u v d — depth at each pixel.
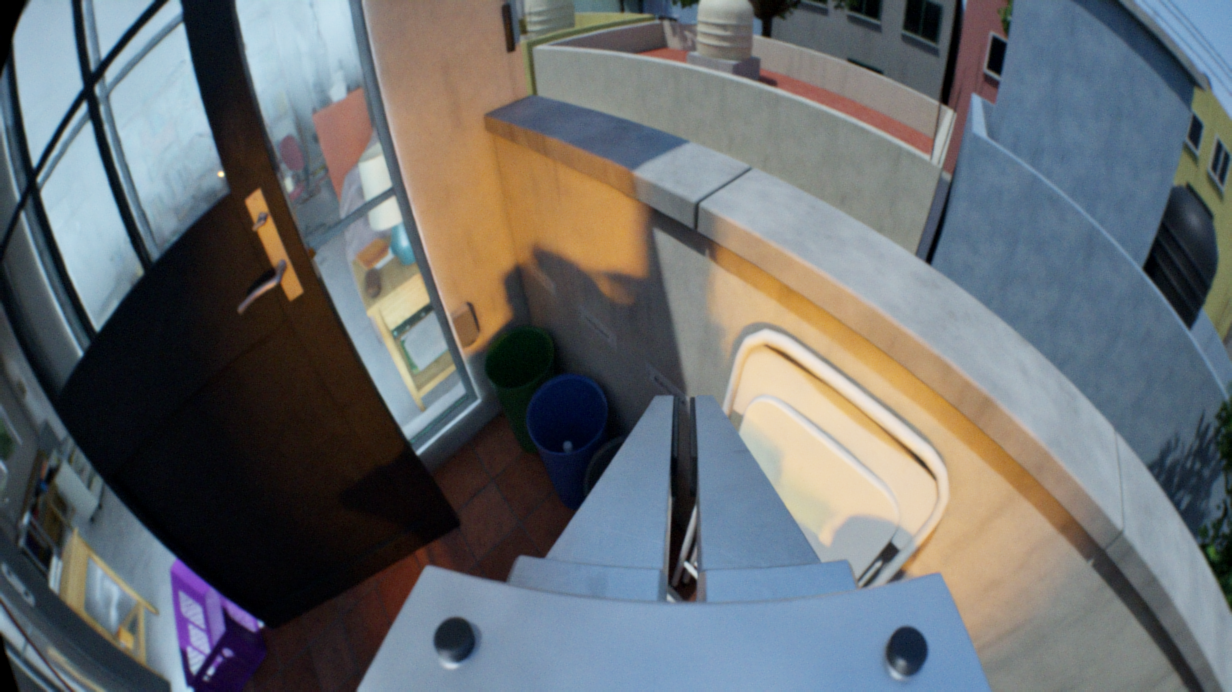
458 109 0.986
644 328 0.943
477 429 1.590
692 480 0.116
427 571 0.054
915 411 0.471
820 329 0.558
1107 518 0.206
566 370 1.492
